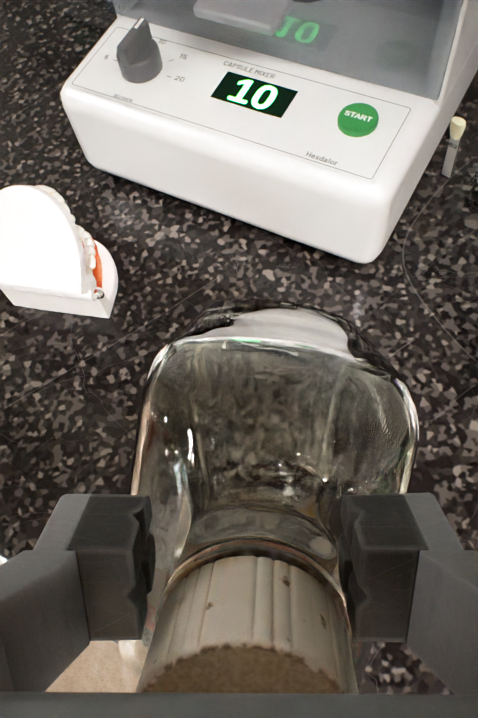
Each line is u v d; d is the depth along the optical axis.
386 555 0.083
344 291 0.361
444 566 0.078
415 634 0.087
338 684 0.076
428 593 0.082
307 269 0.370
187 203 0.401
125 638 0.091
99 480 0.332
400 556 0.083
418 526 0.087
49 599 0.081
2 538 0.326
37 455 0.342
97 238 0.398
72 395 0.355
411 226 0.373
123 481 0.330
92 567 0.085
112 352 0.363
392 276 0.361
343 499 0.098
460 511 0.303
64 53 0.474
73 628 0.086
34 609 0.079
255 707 0.050
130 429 0.342
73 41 0.478
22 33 0.490
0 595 0.074
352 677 0.082
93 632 0.090
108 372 0.358
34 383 0.361
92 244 0.368
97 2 0.494
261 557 0.094
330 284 0.364
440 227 0.371
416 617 0.086
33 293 0.362
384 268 0.364
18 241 0.325
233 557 0.094
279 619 0.080
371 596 0.086
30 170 0.429
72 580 0.084
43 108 0.452
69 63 0.469
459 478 0.310
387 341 0.345
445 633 0.081
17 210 0.319
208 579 0.091
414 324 0.347
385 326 0.349
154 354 0.359
